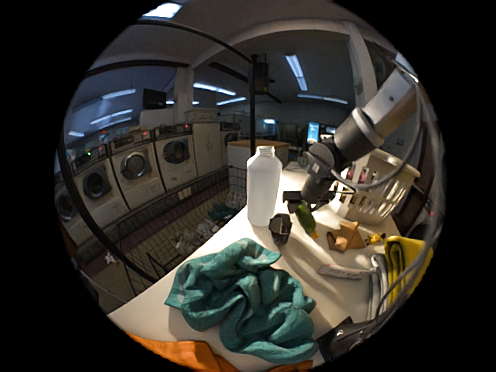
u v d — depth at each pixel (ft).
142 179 3.678
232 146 4.915
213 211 2.942
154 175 4.220
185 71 4.895
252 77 2.215
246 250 0.645
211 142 6.868
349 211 0.960
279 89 12.354
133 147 2.924
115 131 10.748
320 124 14.462
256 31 1.974
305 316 0.216
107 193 2.063
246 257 0.575
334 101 11.451
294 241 0.871
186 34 1.556
